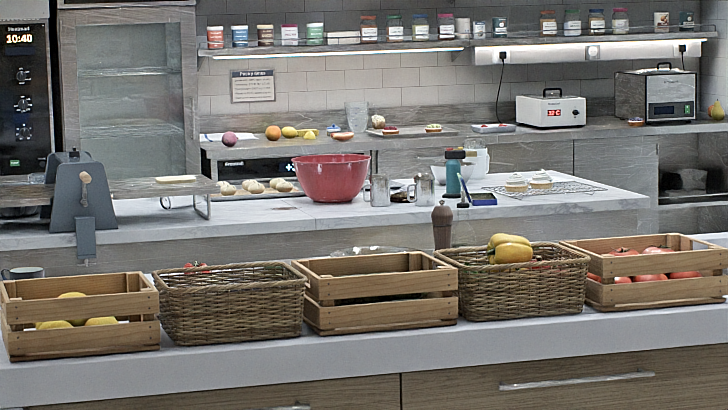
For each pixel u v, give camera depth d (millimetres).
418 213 5490
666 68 8416
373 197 5631
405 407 3453
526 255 3585
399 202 5721
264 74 8287
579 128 8126
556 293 3532
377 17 8417
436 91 8553
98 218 5240
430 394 3464
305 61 8344
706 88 8883
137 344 3314
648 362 3594
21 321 3217
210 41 7923
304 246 5439
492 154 7933
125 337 3277
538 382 3486
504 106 8642
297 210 5592
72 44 7306
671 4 8851
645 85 8182
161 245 5309
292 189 6124
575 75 8752
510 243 3576
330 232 5457
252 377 3322
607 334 3525
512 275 3496
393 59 8468
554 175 6394
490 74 8622
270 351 3326
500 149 7940
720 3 8672
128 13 7356
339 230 5465
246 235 5381
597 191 5887
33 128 7325
